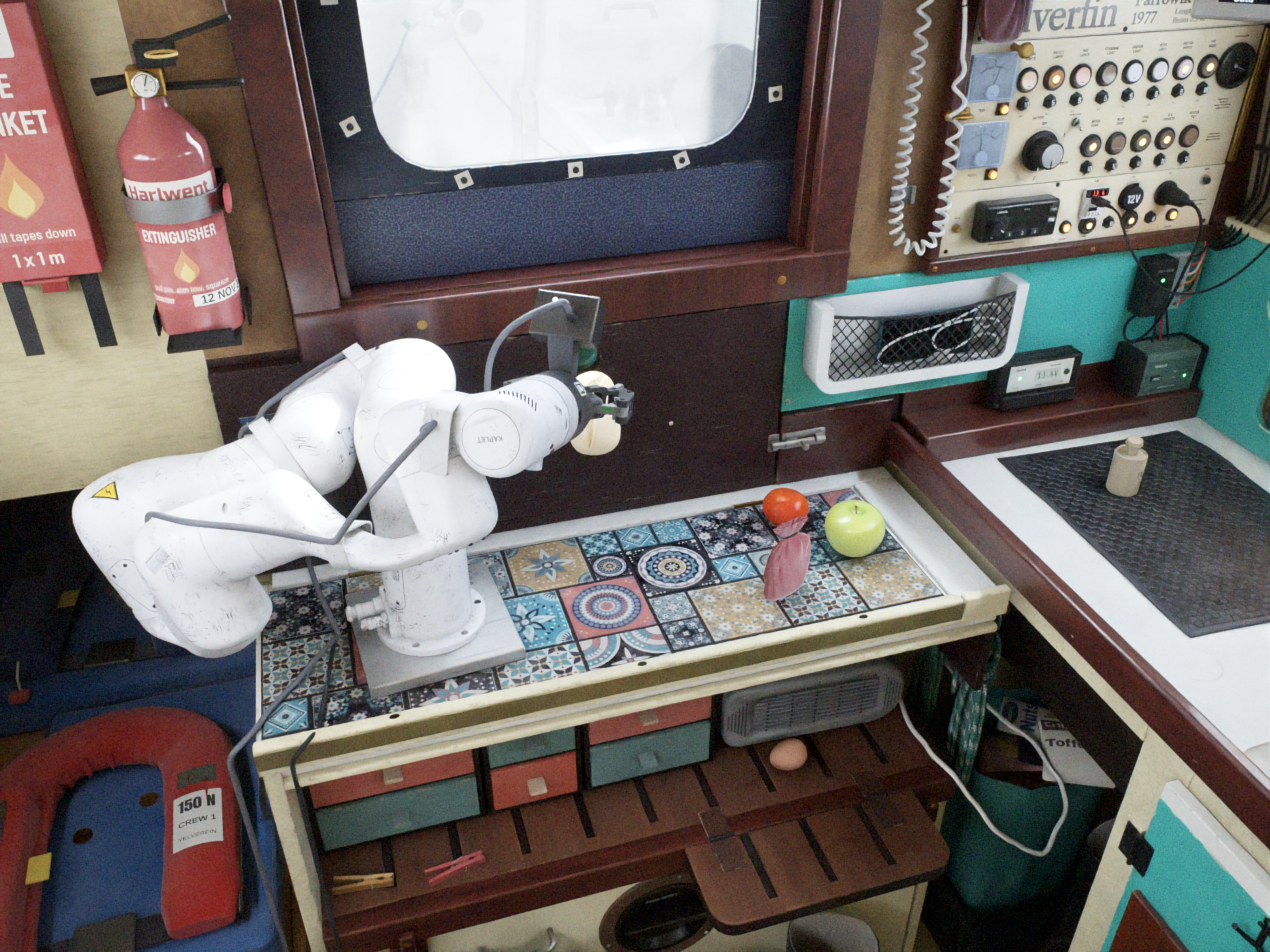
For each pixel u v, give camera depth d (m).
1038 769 1.623
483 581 1.284
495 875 1.295
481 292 1.207
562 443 1.003
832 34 1.185
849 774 1.427
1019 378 1.490
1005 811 1.576
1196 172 1.422
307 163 1.081
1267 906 0.966
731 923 1.237
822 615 1.254
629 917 1.407
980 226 1.339
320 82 1.095
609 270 1.263
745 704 1.411
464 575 1.175
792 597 1.282
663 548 1.368
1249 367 1.476
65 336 1.117
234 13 0.993
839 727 1.499
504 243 1.243
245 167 1.083
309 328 1.167
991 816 1.598
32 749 1.471
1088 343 1.536
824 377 1.372
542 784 1.348
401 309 1.187
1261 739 1.038
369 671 1.151
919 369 1.412
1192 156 1.406
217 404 1.189
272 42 1.015
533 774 1.353
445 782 1.318
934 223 1.313
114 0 0.976
